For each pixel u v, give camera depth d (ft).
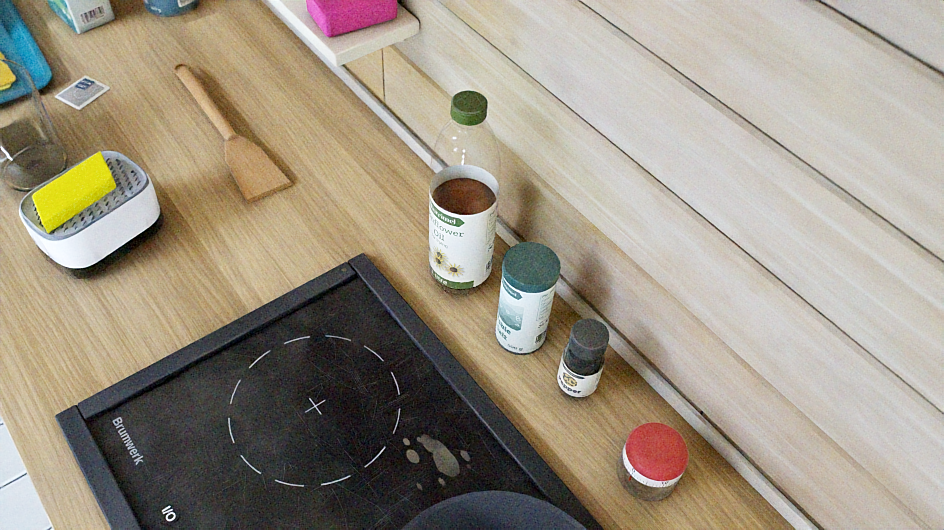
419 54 3.323
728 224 2.324
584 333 2.731
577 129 2.693
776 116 2.011
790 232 2.148
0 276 3.209
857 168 1.891
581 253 3.024
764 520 2.710
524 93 2.845
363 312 3.154
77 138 3.705
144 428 2.815
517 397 2.963
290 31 4.261
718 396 2.741
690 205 2.417
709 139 2.231
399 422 2.867
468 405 2.900
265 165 3.601
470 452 2.807
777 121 2.015
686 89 2.215
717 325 2.571
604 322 3.098
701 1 2.035
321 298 3.187
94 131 3.738
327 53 3.077
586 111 2.612
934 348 1.949
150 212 3.247
